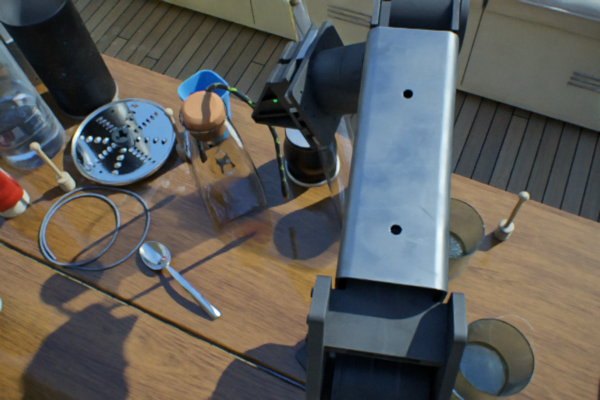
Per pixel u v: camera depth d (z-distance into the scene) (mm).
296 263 739
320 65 477
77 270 751
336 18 1707
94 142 842
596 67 1449
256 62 1904
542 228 746
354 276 279
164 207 794
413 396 302
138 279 739
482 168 1639
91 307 723
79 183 823
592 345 665
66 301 729
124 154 828
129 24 2033
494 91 1677
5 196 740
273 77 494
